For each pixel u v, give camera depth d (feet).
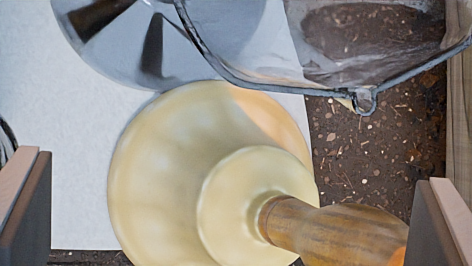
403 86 1.395
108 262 1.278
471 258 0.423
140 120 1.249
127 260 1.286
